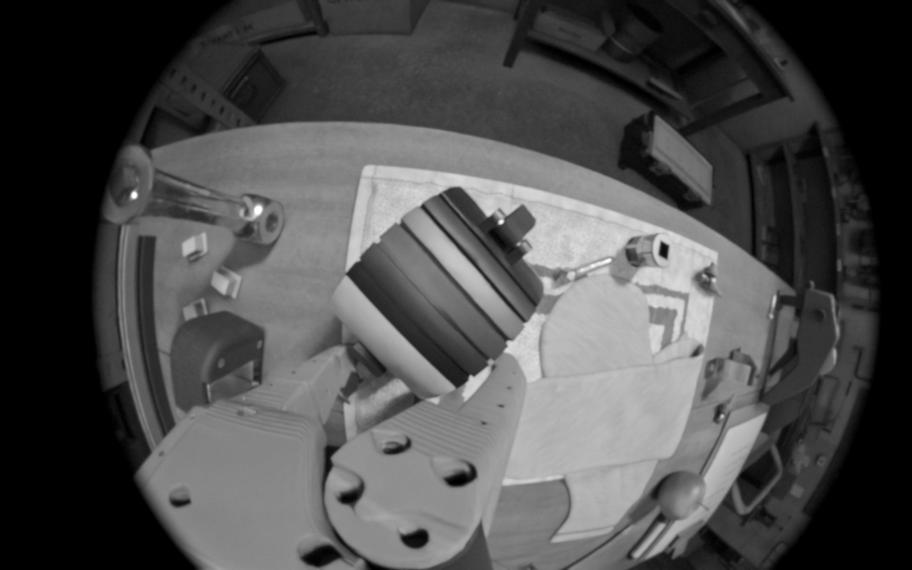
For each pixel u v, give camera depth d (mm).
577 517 184
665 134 916
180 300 106
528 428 157
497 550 179
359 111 878
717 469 238
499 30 929
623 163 1086
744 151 1341
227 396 86
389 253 65
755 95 516
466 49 919
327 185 125
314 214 126
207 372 72
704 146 1252
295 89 785
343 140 123
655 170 1000
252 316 123
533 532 183
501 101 987
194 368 69
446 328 69
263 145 111
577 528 190
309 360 74
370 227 130
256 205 94
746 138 1189
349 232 131
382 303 67
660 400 166
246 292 121
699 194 996
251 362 109
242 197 89
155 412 89
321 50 771
